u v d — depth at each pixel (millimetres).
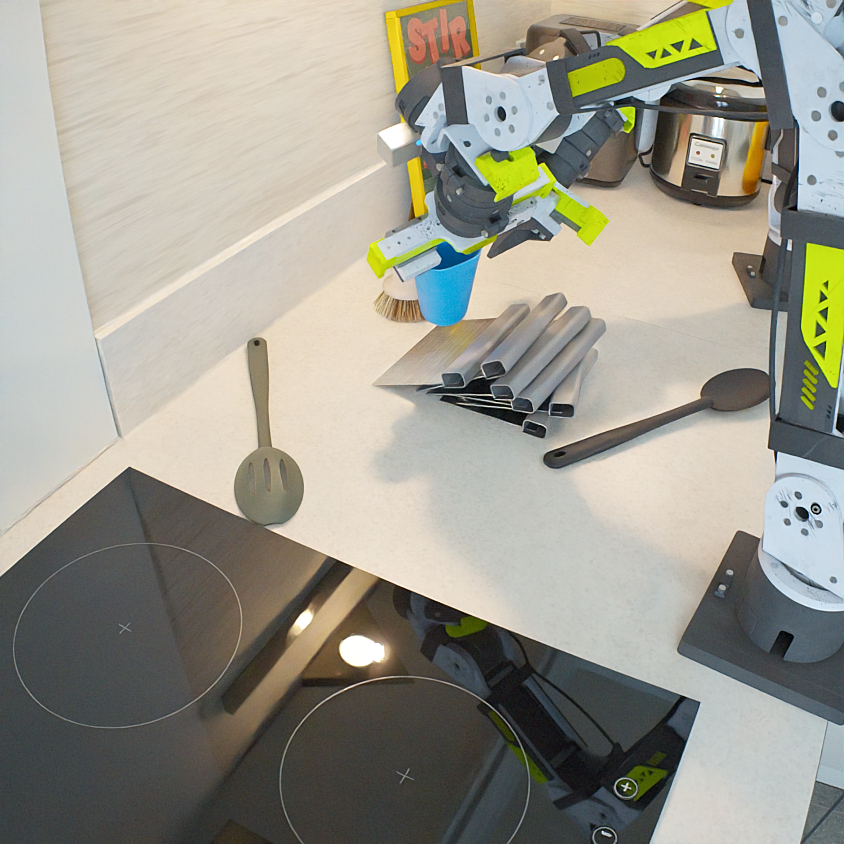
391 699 545
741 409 815
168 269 771
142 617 591
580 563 659
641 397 850
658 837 465
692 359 914
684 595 632
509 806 480
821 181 417
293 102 860
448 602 623
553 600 627
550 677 562
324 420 802
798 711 539
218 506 699
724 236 1204
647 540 681
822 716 531
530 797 486
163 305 764
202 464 743
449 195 658
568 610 619
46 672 542
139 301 748
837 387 461
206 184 780
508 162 599
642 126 1485
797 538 523
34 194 584
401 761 506
